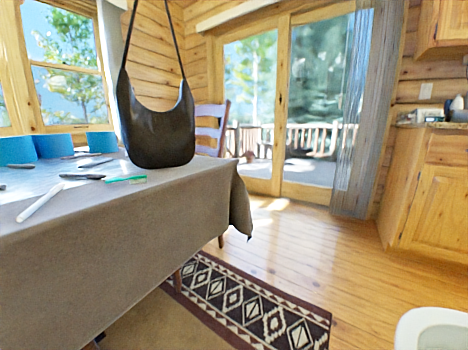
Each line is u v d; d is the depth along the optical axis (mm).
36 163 569
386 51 1179
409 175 957
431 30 881
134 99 402
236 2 1741
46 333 190
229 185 524
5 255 153
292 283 936
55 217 190
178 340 666
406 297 817
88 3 1327
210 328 713
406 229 970
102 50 1456
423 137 849
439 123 765
